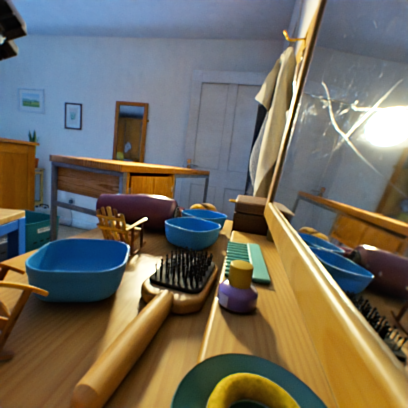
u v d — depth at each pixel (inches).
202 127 98.42
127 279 12.31
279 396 5.02
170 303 9.55
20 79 122.03
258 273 12.26
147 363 7.35
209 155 99.29
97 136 117.25
